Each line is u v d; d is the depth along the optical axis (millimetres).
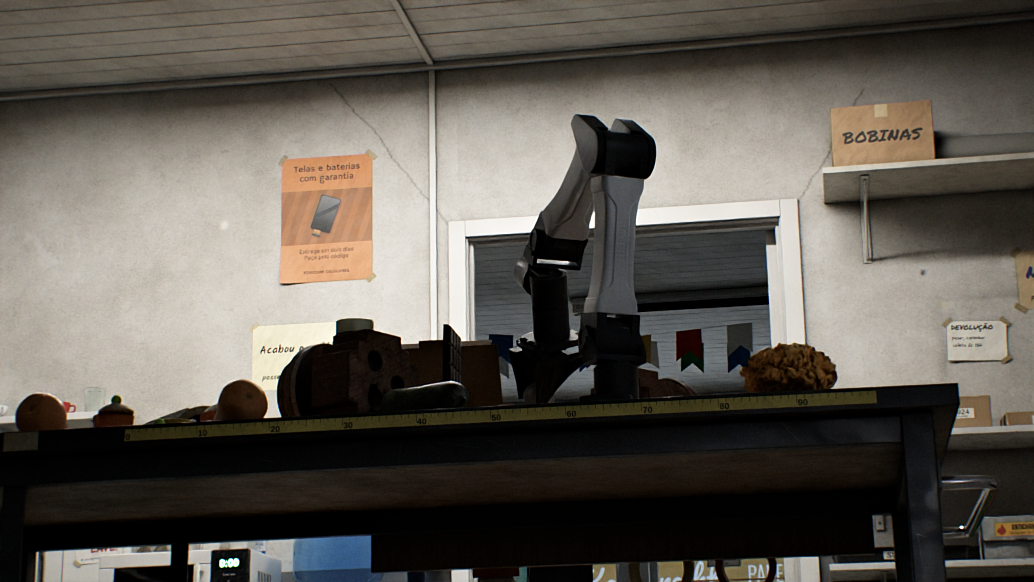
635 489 3027
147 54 6014
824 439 2436
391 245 6001
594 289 2657
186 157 6187
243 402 2577
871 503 3060
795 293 5743
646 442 2472
